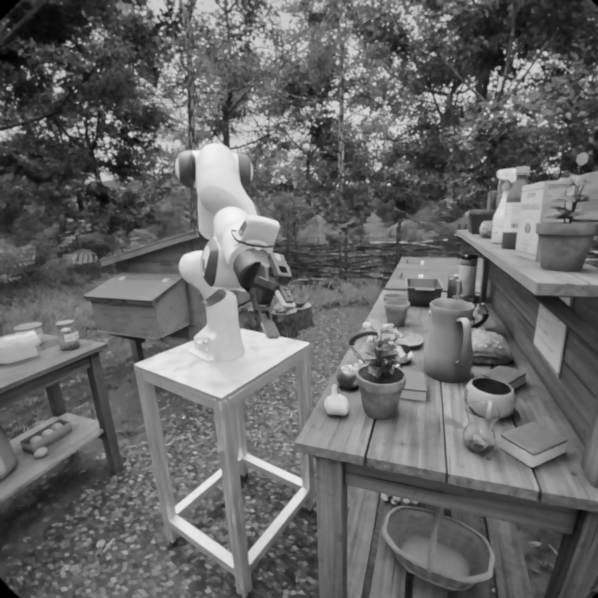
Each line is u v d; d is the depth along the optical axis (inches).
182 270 42.74
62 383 110.32
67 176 373.12
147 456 74.86
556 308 20.45
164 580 48.27
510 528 40.93
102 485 66.64
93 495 64.09
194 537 49.25
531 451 23.57
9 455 54.95
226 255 25.35
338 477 28.43
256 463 64.29
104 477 68.79
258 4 362.10
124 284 90.38
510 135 228.44
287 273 21.51
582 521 22.55
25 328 62.93
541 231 22.00
